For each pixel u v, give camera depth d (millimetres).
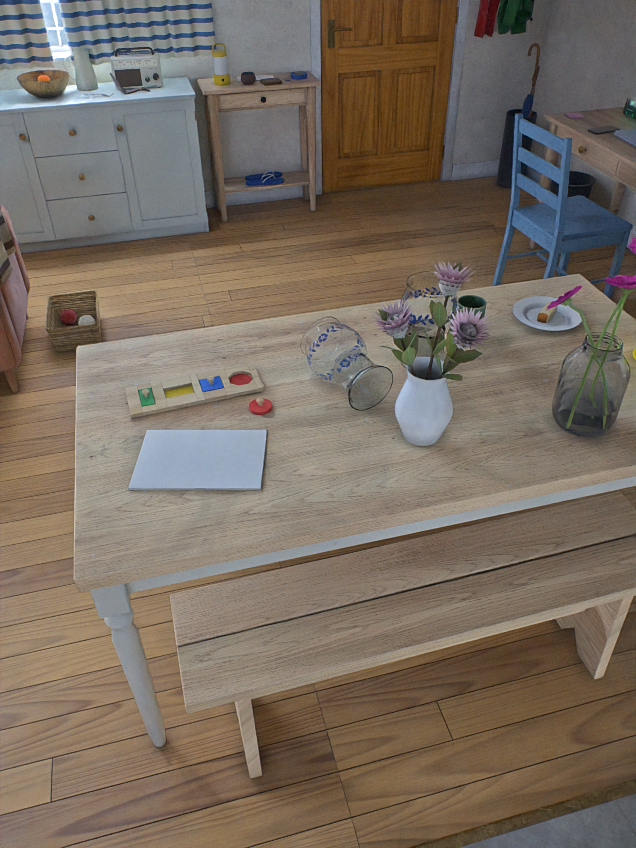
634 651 2043
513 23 4306
